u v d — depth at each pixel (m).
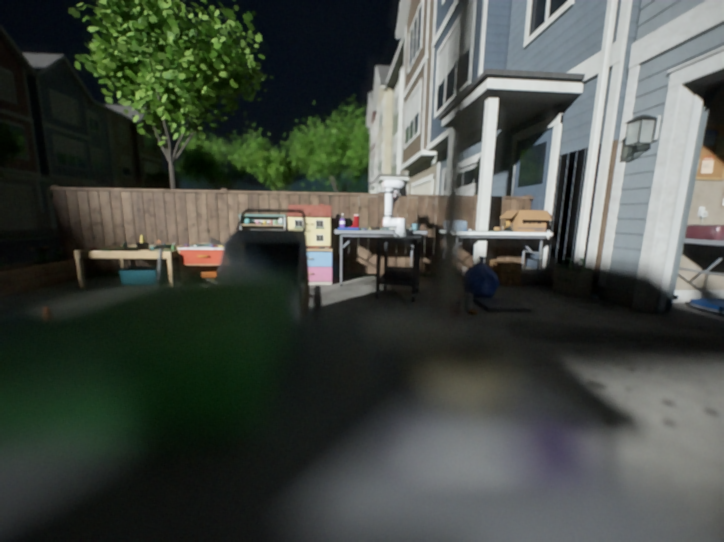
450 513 0.198
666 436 1.320
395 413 0.299
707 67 2.556
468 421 0.289
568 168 4.138
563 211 4.228
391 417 0.293
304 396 0.326
